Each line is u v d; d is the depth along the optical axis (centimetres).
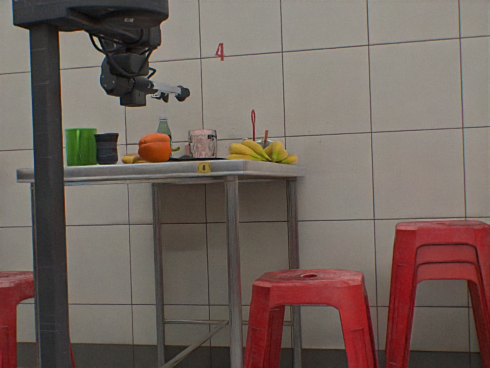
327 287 168.2
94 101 267.9
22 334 276.4
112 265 267.1
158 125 262.0
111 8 113.1
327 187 247.6
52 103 116.3
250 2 253.2
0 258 278.3
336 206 246.9
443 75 237.9
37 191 116.6
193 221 259.3
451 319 238.3
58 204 117.0
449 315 238.4
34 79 116.4
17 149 276.0
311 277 178.4
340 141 246.3
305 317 250.0
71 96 270.1
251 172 165.8
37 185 116.6
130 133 264.7
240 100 254.5
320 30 247.4
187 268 260.1
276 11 251.0
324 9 247.0
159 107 261.8
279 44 250.9
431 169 239.2
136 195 264.4
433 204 239.2
